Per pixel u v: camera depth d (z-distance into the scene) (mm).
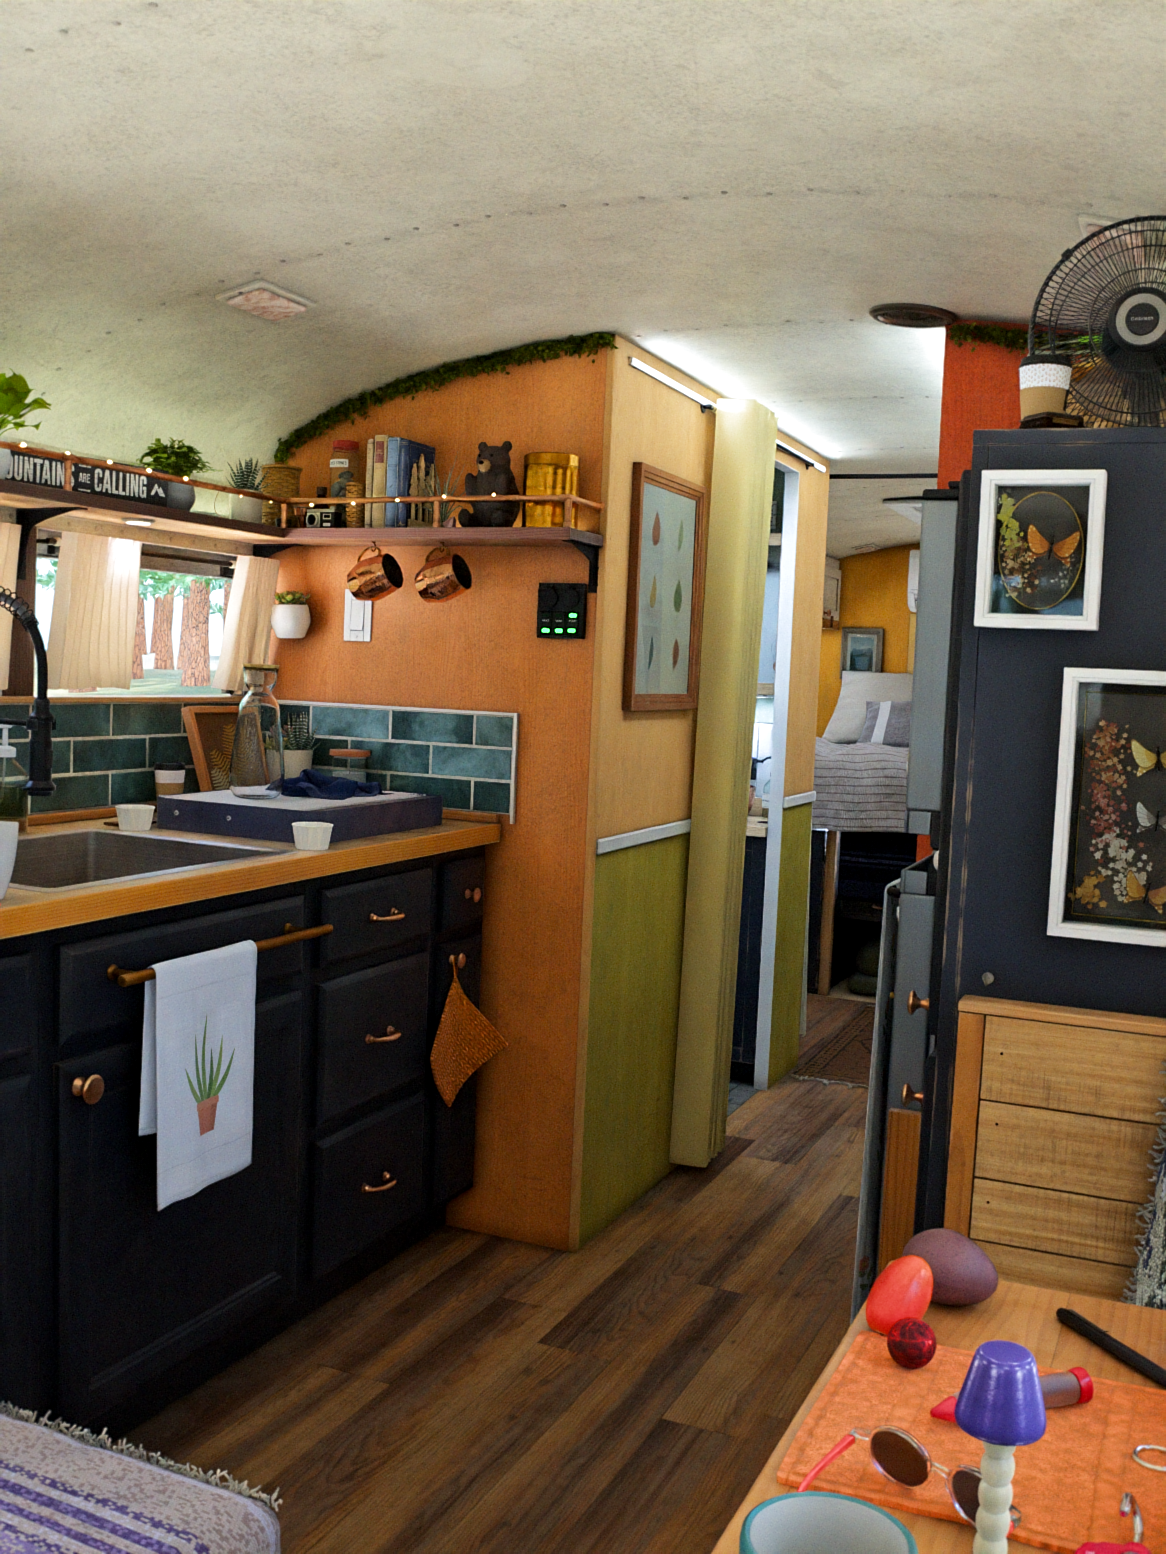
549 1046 3106
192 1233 2280
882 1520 694
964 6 1364
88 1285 2054
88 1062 2033
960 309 2612
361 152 1967
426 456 3092
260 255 2358
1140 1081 1585
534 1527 2081
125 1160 2125
